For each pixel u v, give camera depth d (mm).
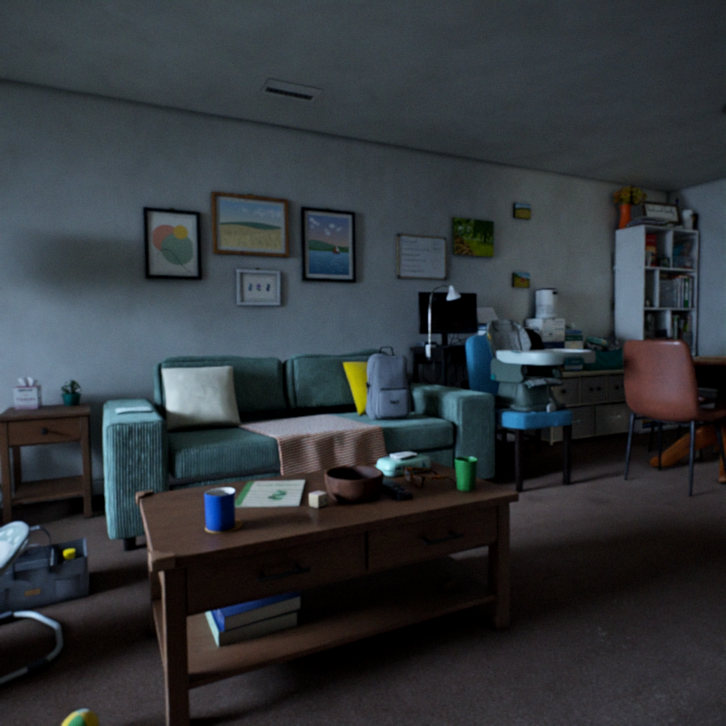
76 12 2361
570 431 3323
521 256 4690
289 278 3752
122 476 2330
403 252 4146
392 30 2532
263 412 3443
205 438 2669
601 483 3376
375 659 1576
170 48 2665
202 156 3455
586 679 1473
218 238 3510
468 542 1652
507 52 2743
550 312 4599
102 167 3201
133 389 3330
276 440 2666
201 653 1419
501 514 1705
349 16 2416
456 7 2360
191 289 3460
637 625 1740
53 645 1669
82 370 3200
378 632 1531
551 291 4590
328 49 2693
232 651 1426
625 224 5080
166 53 2712
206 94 3176
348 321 3969
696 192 5269
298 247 3771
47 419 2735
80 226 3163
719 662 1541
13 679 1504
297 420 3169
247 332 3635
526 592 1971
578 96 3266
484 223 4458
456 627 1742
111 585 2068
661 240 5144
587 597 1928
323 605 1663
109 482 2321
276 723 1321
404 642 1661
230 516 1398
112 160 3223
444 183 4297
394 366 3159
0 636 1723
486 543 1695
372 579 1836
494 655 1588
